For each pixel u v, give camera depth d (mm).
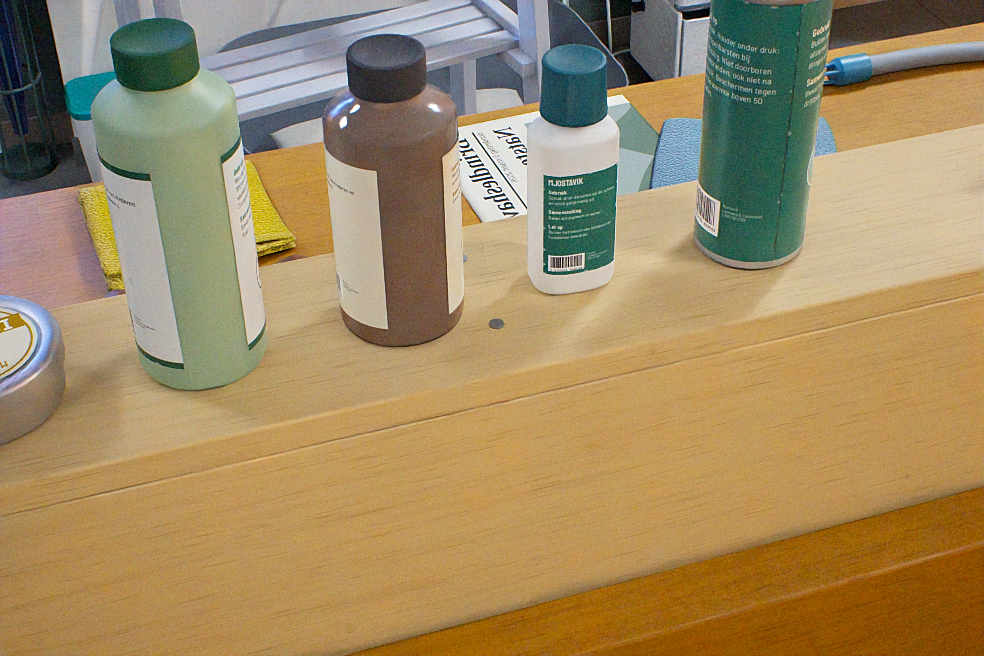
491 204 1341
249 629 776
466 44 2048
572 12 3110
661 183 1351
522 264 802
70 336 760
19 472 682
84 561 715
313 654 802
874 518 874
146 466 694
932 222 826
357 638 806
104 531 709
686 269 796
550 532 806
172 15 1765
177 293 687
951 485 892
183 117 643
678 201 847
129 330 763
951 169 868
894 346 807
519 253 810
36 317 720
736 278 789
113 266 1251
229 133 660
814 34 717
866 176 864
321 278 795
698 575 842
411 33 2077
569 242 758
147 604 744
